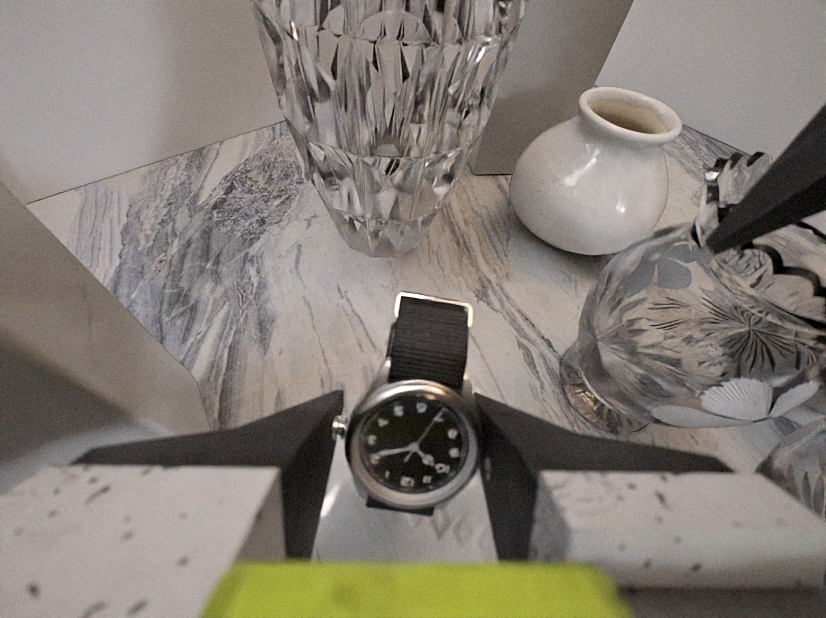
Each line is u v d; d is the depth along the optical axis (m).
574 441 0.074
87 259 0.296
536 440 0.074
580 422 0.252
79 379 0.110
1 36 0.257
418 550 0.153
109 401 0.123
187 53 0.337
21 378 0.098
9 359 0.092
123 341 0.153
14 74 0.272
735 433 0.258
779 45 0.433
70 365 0.108
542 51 0.316
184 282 0.292
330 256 0.322
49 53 0.278
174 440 0.069
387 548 0.151
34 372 0.099
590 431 0.249
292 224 0.342
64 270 0.129
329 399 0.105
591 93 0.280
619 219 0.275
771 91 0.457
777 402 0.155
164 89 0.342
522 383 0.266
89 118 0.318
